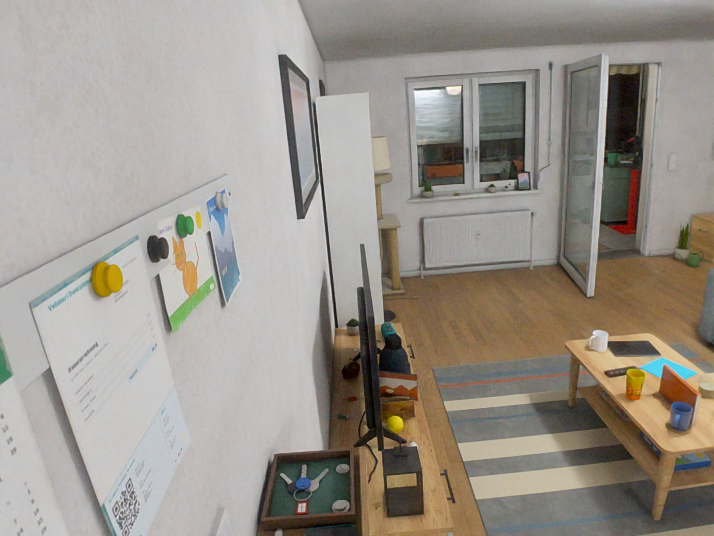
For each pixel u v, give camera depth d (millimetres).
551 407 2837
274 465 794
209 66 649
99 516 299
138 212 400
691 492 2099
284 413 1007
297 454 819
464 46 4352
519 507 2137
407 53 4581
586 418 2704
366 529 660
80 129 318
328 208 2826
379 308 3035
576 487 2215
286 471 801
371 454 1856
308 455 820
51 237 279
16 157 252
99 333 316
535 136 5010
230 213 706
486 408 2890
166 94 483
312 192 1925
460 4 2567
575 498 2152
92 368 303
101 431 306
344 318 3050
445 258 5166
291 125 1434
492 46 4478
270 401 876
